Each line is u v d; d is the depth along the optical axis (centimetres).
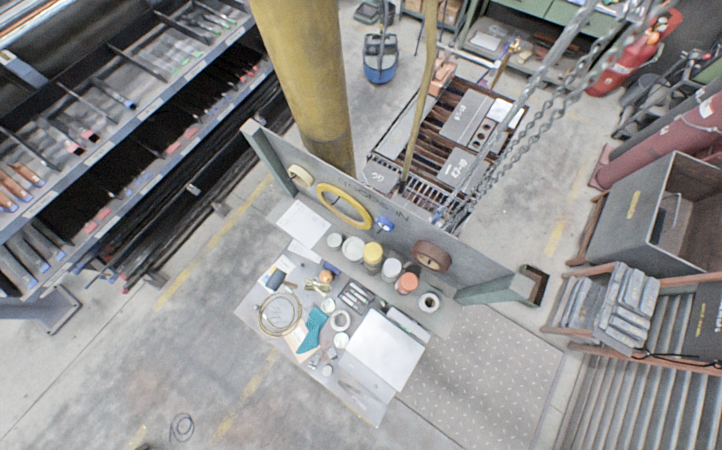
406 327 99.0
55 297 227.7
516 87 305.5
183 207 239.9
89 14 153.4
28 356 219.0
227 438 195.4
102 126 146.9
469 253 69.7
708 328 132.4
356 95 308.0
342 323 139.1
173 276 239.1
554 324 203.5
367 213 89.2
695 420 130.2
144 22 169.1
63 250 159.9
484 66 180.1
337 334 135.8
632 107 276.2
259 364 212.1
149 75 159.7
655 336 170.4
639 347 159.5
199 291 233.7
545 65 41.3
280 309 142.5
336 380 130.0
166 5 174.0
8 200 131.4
